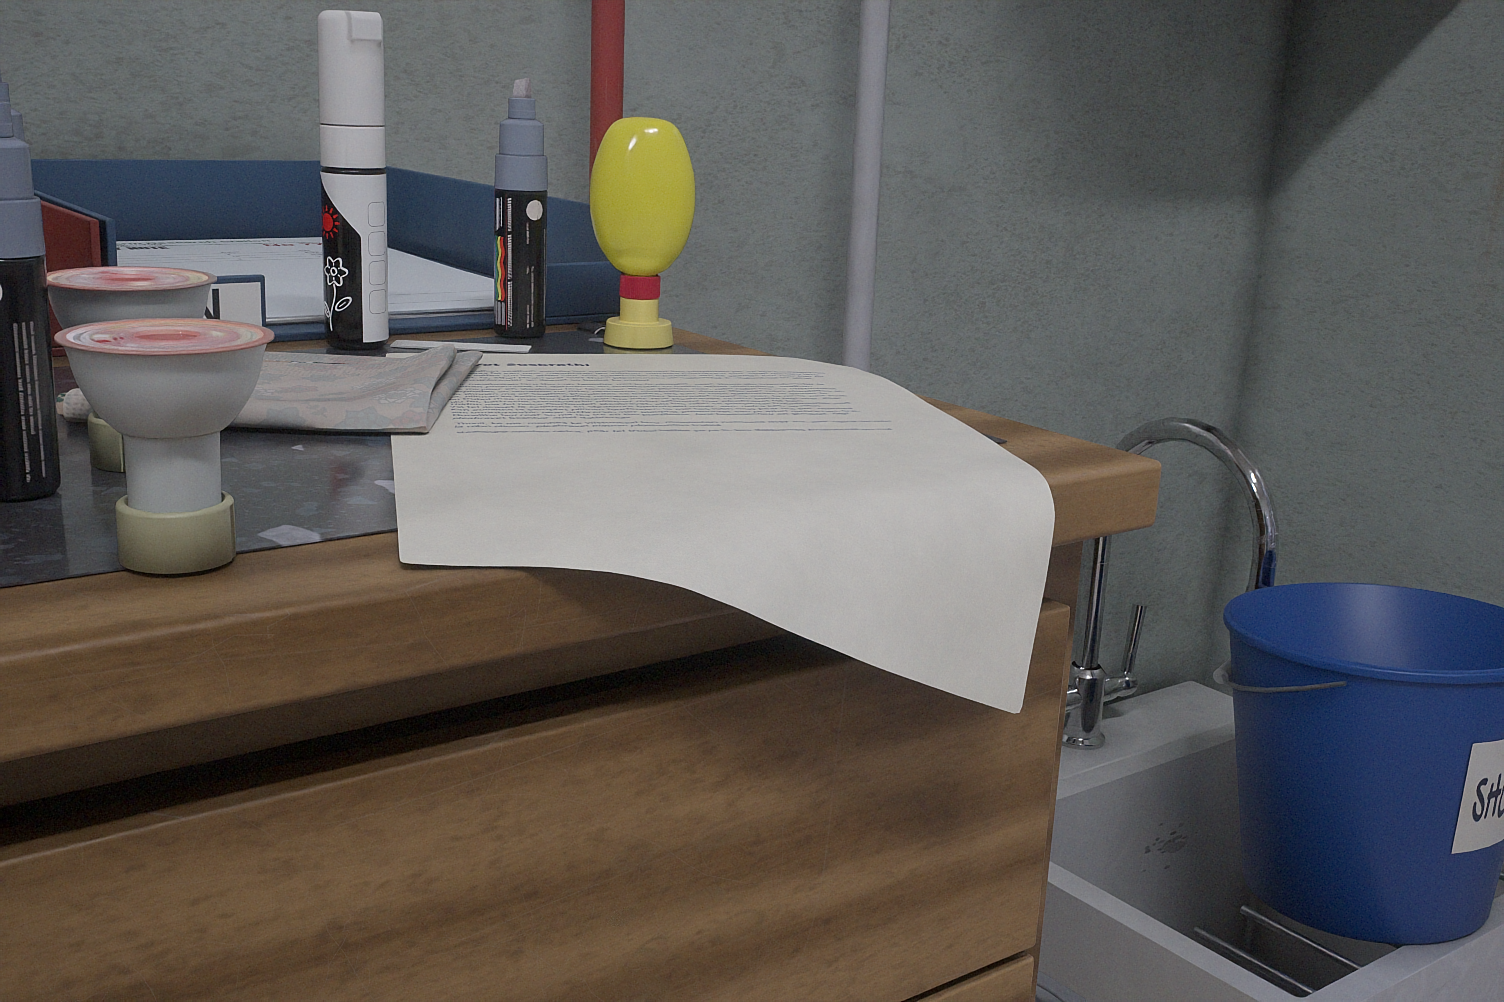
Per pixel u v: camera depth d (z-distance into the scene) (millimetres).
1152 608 1768
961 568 487
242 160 1000
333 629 378
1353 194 1636
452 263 947
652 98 1222
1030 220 1505
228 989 393
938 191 1425
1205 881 1692
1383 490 1650
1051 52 1469
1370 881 1258
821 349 1386
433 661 397
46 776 371
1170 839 1633
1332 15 1631
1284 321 1720
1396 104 1587
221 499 397
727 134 1272
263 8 1029
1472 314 1550
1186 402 1717
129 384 364
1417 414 1609
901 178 1394
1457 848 1244
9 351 426
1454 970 1277
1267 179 1710
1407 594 1424
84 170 947
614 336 718
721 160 1274
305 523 432
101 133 988
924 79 1383
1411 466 1622
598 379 642
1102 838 1561
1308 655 1231
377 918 414
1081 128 1517
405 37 1091
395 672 391
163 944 379
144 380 364
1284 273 1713
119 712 351
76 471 472
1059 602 582
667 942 479
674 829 470
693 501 469
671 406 598
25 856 355
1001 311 1510
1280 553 1760
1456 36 1529
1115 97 1535
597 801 449
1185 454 1738
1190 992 1238
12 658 335
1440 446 1594
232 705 367
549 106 1170
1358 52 1612
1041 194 1505
